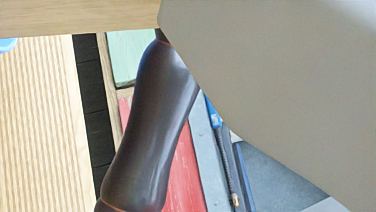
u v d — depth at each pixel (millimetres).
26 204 475
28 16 201
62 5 197
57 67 509
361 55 97
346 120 100
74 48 2548
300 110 107
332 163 104
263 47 112
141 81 278
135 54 1809
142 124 278
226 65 121
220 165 1802
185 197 1656
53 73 508
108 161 2377
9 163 487
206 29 124
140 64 280
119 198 280
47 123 494
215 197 1633
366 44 96
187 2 128
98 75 2497
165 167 283
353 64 98
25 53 517
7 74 512
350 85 99
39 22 202
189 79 276
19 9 199
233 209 1924
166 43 276
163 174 283
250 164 2298
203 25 125
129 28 202
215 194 1636
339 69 100
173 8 131
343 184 103
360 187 100
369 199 100
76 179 477
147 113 277
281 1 108
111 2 195
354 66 98
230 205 1809
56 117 495
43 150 487
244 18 115
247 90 117
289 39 107
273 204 2242
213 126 1792
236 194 1780
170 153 283
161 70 274
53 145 488
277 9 109
